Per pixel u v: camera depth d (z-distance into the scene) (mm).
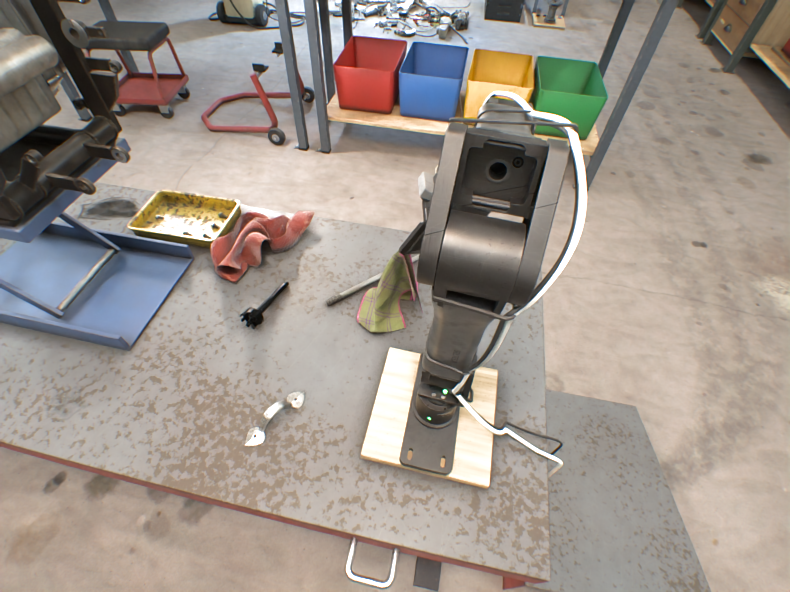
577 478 1004
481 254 287
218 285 792
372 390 662
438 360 469
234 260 794
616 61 2915
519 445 611
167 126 2192
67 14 3289
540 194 275
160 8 3403
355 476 577
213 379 666
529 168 303
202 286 790
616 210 1832
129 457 584
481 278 292
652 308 1480
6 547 960
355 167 1988
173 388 654
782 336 1414
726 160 2126
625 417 1189
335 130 2201
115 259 821
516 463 594
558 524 901
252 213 873
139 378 664
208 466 580
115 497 1040
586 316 1450
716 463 1132
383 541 528
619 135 2251
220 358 691
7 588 910
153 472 573
